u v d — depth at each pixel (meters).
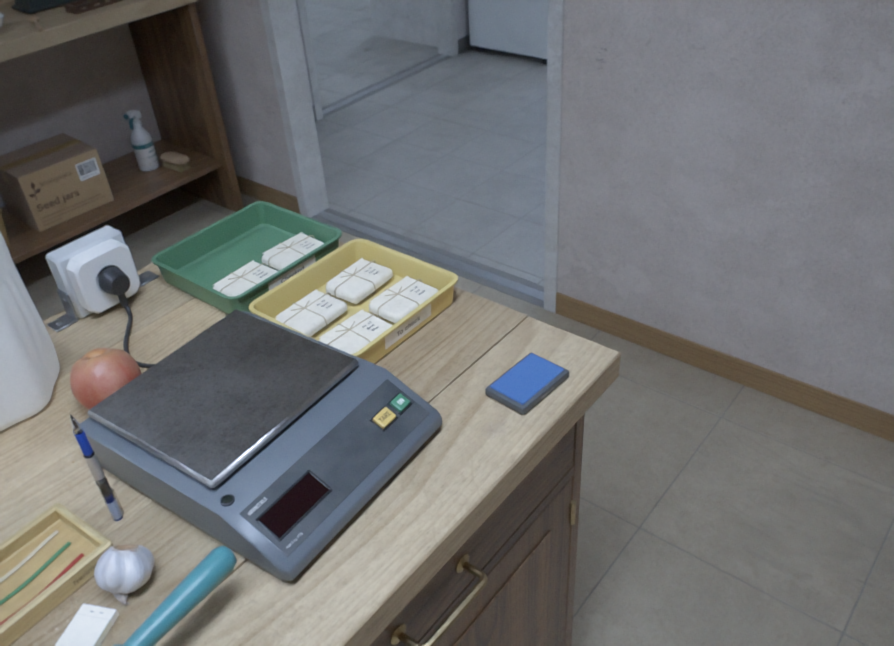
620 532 1.831
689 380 2.232
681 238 2.098
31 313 0.945
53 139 2.836
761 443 2.024
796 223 1.877
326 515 0.773
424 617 0.875
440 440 0.888
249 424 0.822
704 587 1.702
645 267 2.220
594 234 2.275
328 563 0.765
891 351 1.887
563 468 1.053
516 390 0.926
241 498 0.761
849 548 1.757
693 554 1.771
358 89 4.250
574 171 2.209
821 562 1.733
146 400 0.863
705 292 2.135
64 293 1.099
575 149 2.170
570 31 2.000
